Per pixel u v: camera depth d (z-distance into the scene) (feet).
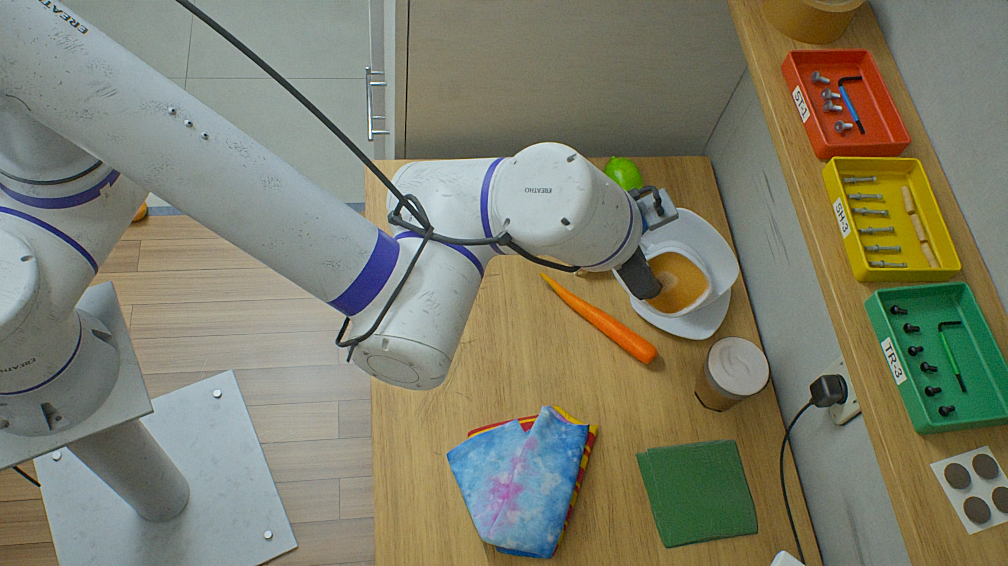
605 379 3.902
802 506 3.708
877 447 2.316
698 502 3.635
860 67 2.992
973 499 2.217
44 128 3.062
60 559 5.757
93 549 5.813
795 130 2.823
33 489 6.001
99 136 2.094
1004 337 2.505
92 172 3.361
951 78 2.774
